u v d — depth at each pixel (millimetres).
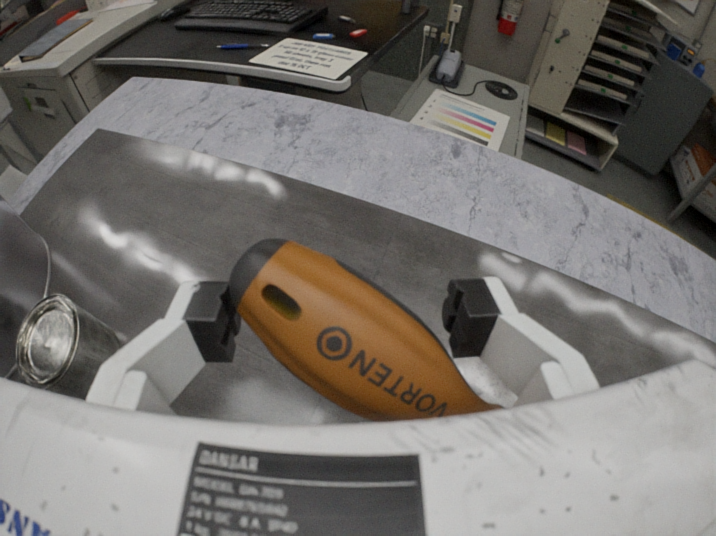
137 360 63
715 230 1696
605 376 318
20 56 739
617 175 1873
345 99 1325
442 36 1848
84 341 258
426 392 79
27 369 228
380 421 84
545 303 368
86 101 807
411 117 797
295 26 679
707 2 831
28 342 244
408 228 418
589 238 422
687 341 334
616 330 348
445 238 412
